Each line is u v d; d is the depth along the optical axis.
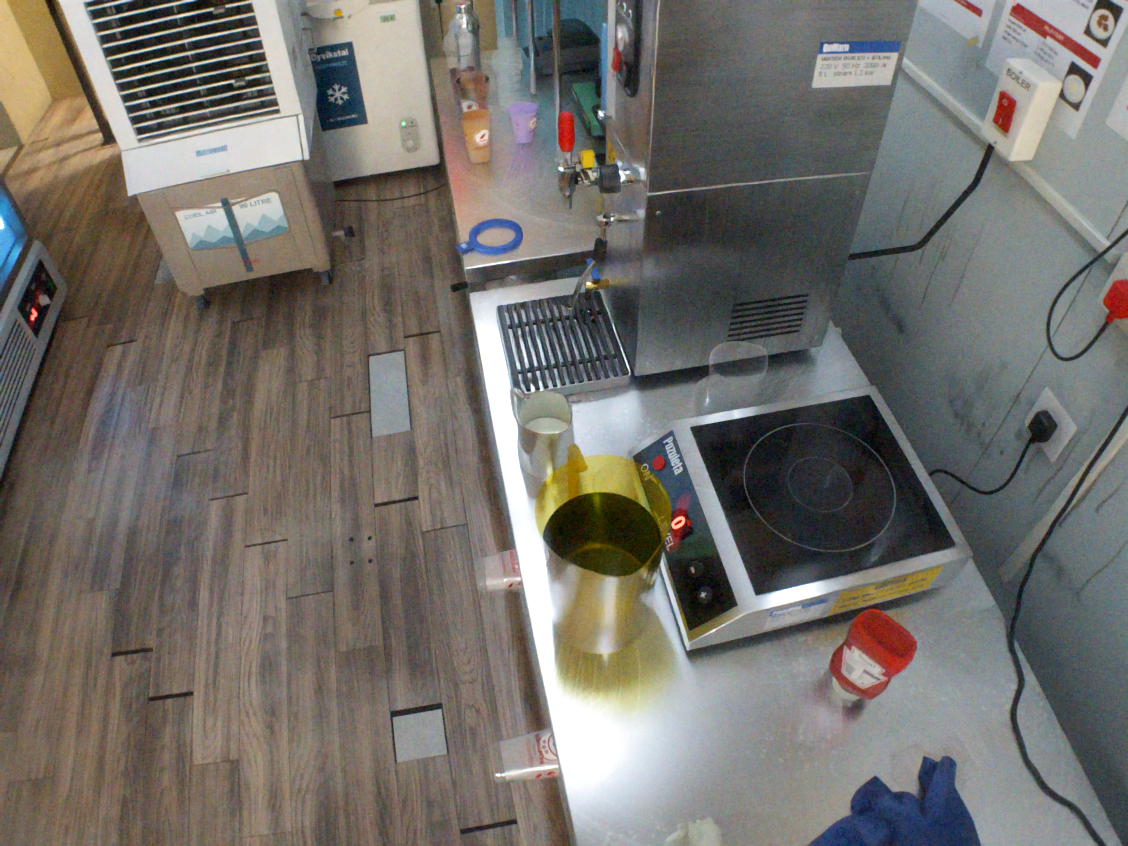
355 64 2.791
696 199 1.063
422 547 2.051
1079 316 0.951
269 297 2.745
